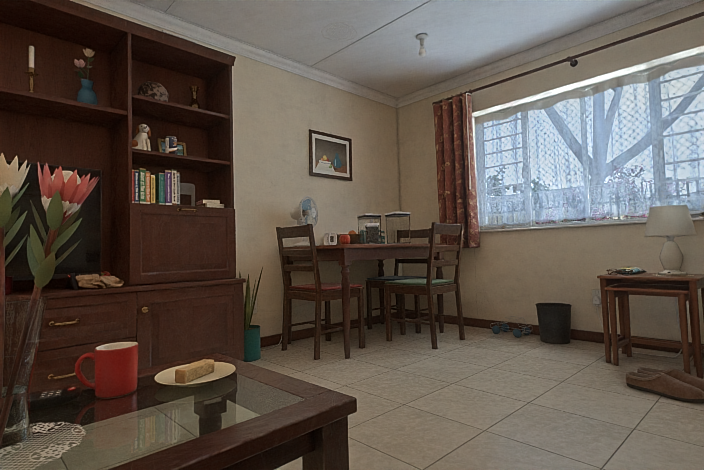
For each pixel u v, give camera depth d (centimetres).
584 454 142.2
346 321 274.7
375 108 420.8
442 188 381.5
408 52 336.1
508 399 194.2
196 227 244.8
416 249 332.3
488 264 365.8
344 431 78.5
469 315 378.5
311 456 77.0
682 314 222.3
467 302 380.2
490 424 167.4
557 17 292.0
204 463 58.0
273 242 328.1
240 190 310.7
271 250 326.5
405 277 362.0
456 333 346.4
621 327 271.5
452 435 158.4
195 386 88.8
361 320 302.4
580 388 207.0
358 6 271.4
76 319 193.9
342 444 77.9
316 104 366.9
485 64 362.3
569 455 141.7
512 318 349.5
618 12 288.7
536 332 333.8
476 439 154.6
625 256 292.0
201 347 234.1
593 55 308.8
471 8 277.5
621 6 281.6
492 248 363.4
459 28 302.0
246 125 317.3
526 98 346.9
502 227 368.3
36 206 200.4
